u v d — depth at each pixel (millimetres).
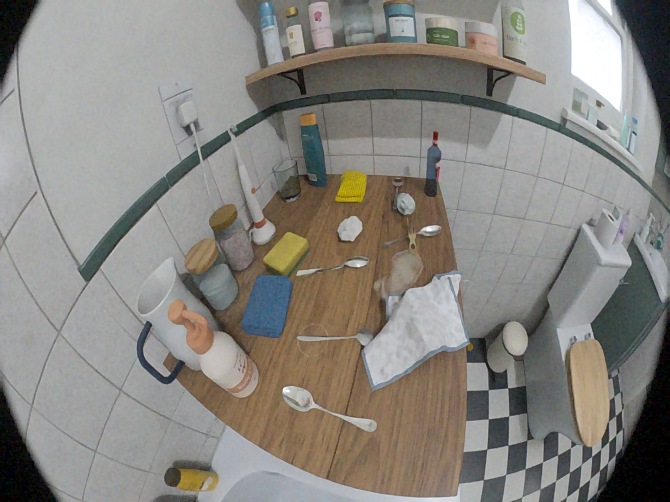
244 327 315
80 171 136
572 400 217
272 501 472
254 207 457
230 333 332
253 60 487
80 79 91
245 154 518
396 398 223
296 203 603
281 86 580
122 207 224
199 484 246
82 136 127
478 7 256
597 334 340
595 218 302
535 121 333
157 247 296
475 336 946
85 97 112
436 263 365
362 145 611
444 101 445
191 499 239
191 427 325
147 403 230
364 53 347
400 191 559
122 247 223
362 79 502
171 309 166
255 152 558
